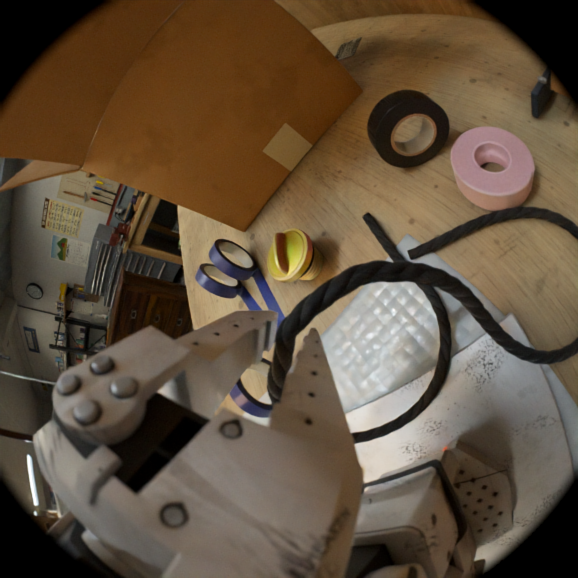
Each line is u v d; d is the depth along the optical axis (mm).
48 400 4014
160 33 111
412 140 167
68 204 1872
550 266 92
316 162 274
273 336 105
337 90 231
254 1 113
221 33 137
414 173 180
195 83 173
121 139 181
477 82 127
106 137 170
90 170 184
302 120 253
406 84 193
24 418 2408
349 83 226
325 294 85
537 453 64
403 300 172
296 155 289
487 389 106
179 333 2299
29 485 1478
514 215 110
